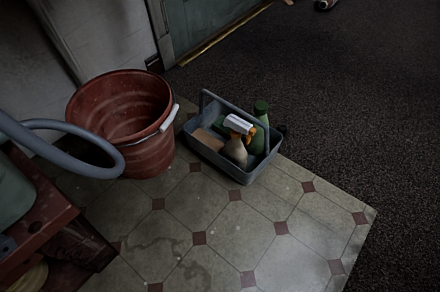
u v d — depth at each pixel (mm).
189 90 1026
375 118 930
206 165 810
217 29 1270
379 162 816
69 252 496
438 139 870
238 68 1109
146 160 683
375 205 730
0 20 595
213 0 1139
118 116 798
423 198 742
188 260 642
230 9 1271
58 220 412
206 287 606
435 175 787
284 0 1461
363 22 1333
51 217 405
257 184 769
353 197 742
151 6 877
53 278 603
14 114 724
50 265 620
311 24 1324
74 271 612
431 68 1101
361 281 614
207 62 1136
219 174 790
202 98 750
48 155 328
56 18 685
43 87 749
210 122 903
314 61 1136
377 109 957
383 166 807
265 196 745
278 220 702
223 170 789
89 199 743
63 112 840
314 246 661
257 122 645
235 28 1303
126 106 792
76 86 830
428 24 1317
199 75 1082
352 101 983
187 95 1009
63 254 479
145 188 763
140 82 735
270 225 694
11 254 373
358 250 656
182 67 1116
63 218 419
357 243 664
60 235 446
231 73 1089
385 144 859
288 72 1091
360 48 1193
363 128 902
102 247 581
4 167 353
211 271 627
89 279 618
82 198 745
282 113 947
